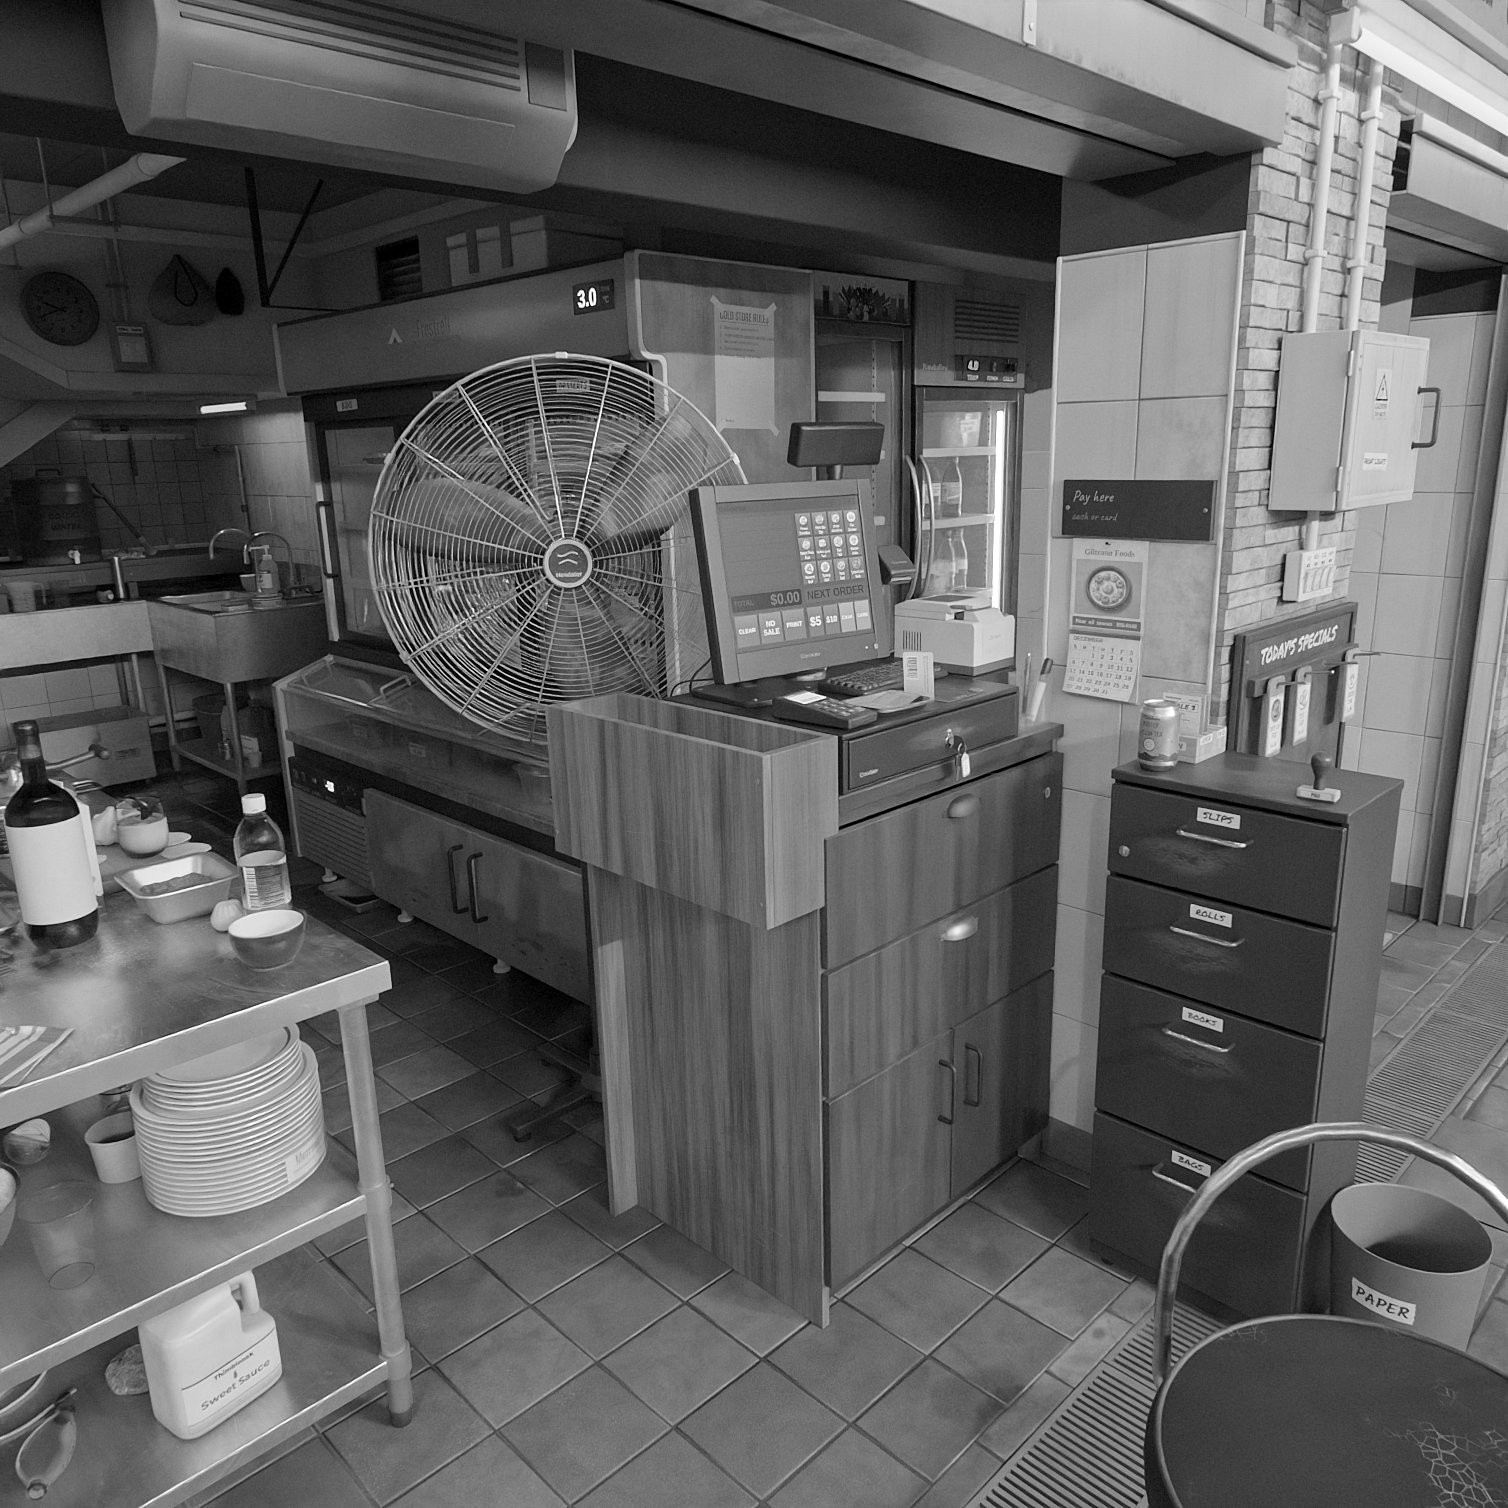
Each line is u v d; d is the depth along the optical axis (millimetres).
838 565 2154
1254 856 1879
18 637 5279
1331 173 2105
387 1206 1836
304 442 5492
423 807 3714
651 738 1936
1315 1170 1947
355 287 4883
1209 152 1964
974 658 2300
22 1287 1629
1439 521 3600
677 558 2954
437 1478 1843
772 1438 1902
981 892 2235
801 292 3104
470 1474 1849
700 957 2173
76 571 5545
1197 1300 2139
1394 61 1998
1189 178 1995
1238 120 1765
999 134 1775
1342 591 2487
